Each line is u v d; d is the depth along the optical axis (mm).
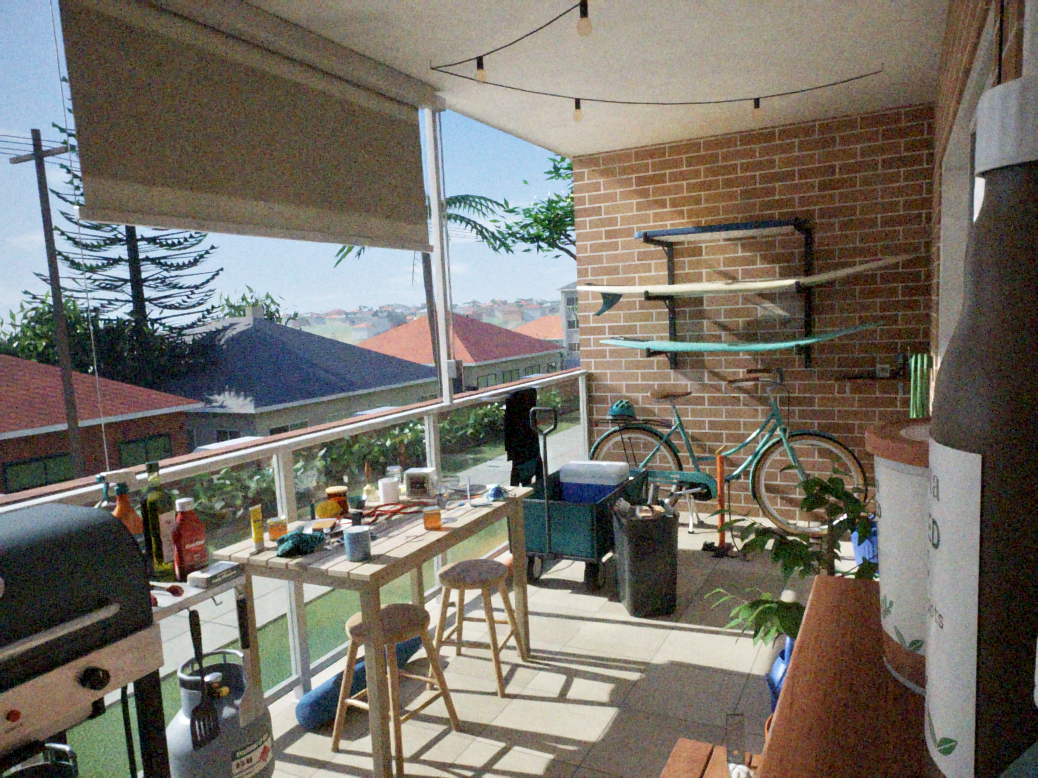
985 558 208
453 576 3008
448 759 2531
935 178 3982
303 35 2834
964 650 216
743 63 3516
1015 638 204
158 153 2363
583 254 5490
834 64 3603
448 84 3612
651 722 2696
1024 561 201
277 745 2668
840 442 4532
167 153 2392
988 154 224
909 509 341
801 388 4935
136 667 1584
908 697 350
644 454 5484
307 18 2755
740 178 4932
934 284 3889
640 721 2706
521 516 3180
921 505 334
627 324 5410
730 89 3932
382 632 2330
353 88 3206
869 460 4809
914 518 339
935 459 227
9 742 1361
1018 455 199
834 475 4589
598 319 5504
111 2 2229
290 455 2873
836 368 4824
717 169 4990
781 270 4894
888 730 324
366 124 3283
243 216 2669
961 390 212
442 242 3806
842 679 369
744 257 4987
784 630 1794
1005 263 213
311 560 2372
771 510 4757
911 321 4598
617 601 3821
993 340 208
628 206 5292
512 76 3537
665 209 5179
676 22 2967
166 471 2390
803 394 4935
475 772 2452
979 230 227
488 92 3772
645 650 3262
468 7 2725
